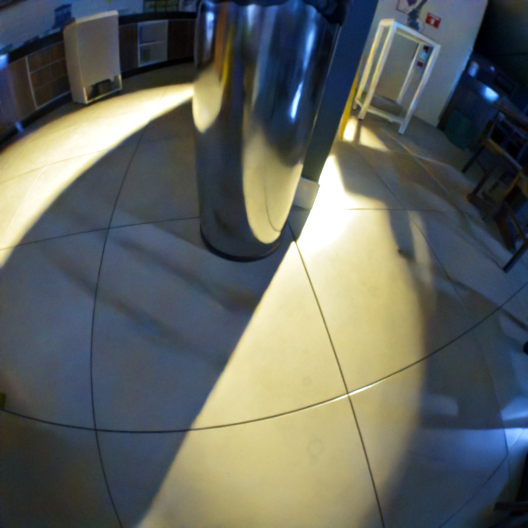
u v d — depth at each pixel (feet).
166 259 2.020
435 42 2.935
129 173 2.677
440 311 2.129
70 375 1.238
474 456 1.122
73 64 3.320
